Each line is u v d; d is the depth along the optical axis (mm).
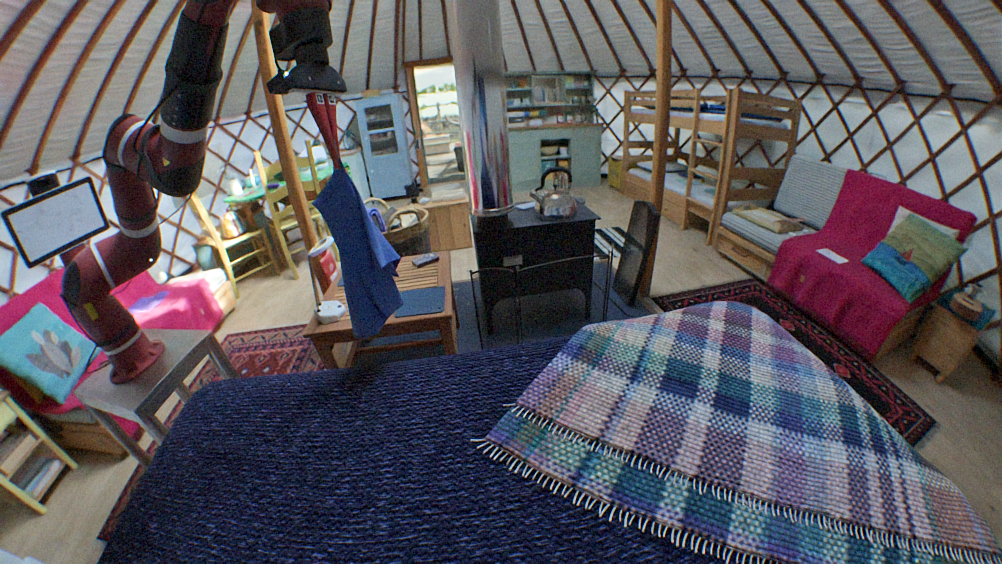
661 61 1269
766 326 636
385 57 3412
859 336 1179
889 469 289
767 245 1779
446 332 1153
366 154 3956
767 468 360
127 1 867
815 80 2166
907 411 868
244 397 548
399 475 424
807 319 1537
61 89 885
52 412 661
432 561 317
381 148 3974
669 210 3029
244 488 377
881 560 195
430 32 3449
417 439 482
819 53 1826
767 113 1953
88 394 506
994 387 744
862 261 1327
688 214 2804
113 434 596
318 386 585
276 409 527
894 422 852
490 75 1086
